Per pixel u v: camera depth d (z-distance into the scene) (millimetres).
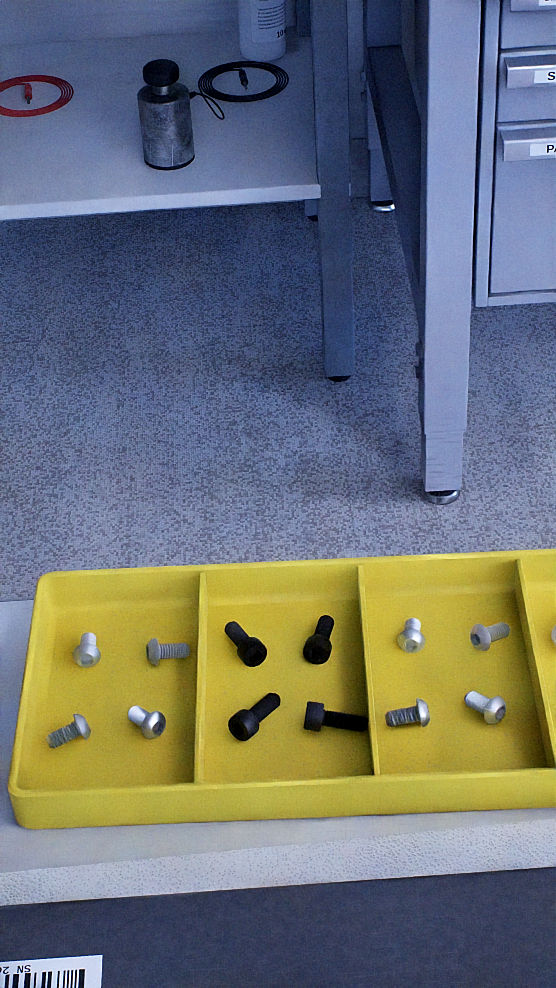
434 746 566
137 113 2130
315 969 475
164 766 565
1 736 583
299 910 492
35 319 2312
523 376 2150
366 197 2530
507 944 479
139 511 1977
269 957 479
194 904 495
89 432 2103
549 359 2176
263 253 2418
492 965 474
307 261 2395
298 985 472
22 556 1924
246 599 626
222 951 482
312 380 2166
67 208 1968
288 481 2007
